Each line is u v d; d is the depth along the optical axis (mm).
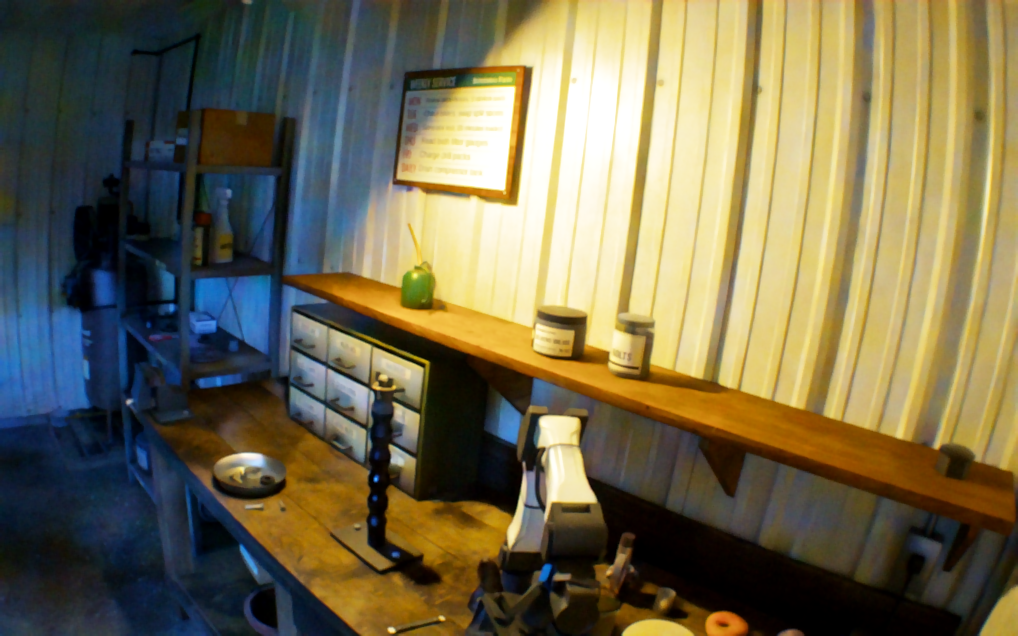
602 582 1294
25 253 3116
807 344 1138
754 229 1210
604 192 1439
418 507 1543
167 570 2041
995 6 797
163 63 3367
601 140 1436
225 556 2204
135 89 3406
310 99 2230
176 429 1752
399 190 1921
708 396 1176
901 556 965
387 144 1947
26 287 3161
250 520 1358
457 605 1172
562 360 1324
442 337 1439
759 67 1161
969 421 927
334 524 1409
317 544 1314
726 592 1242
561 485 877
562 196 1523
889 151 1003
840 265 1091
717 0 1196
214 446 1693
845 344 1098
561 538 806
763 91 1162
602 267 1464
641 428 1423
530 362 1285
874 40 987
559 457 927
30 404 3290
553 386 1581
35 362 3283
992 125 851
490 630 862
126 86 3343
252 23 2559
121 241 2660
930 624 923
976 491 775
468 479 1693
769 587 1173
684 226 1316
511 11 1577
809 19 1070
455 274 1785
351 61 2056
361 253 2038
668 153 1321
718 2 1197
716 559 1258
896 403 1030
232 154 2158
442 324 1518
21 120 2892
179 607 2028
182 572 2022
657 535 1357
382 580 1222
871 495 1064
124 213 2669
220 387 2144
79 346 3495
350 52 2048
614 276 1422
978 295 906
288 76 2344
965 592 894
